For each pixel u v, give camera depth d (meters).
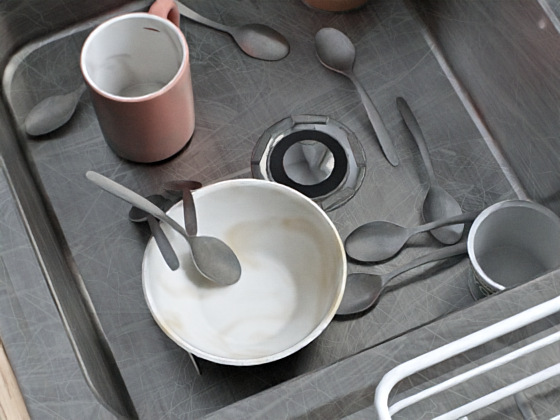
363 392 0.707
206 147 0.968
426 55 1.002
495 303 0.728
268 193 0.892
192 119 0.954
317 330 0.841
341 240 0.936
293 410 0.702
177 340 0.838
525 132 0.911
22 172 0.880
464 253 0.922
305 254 0.902
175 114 0.914
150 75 0.974
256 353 0.871
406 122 0.964
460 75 0.984
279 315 0.901
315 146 0.965
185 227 0.837
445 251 0.917
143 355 0.900
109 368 0.890
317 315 0.874
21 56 1.003
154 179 0.957
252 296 0.907
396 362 0.713
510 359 0.639
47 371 0.712
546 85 0.852
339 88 0.990
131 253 0.932
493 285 0.852
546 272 0.738
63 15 0.999
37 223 0.821
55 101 0.981
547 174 0.902
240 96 0.987
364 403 0.708
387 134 0.963
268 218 0.907
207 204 0.894
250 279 0.912
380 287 0.911
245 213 0.906
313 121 0.972
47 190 0.954
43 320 0.724
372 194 0.951
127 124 0.905
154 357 0.899
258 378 0.892
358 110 0.981
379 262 0.928
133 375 0.894
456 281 0.922
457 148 0.967
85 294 0.918
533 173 0.924
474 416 0.707
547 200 0.918
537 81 0.863
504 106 0.929
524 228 0.905
